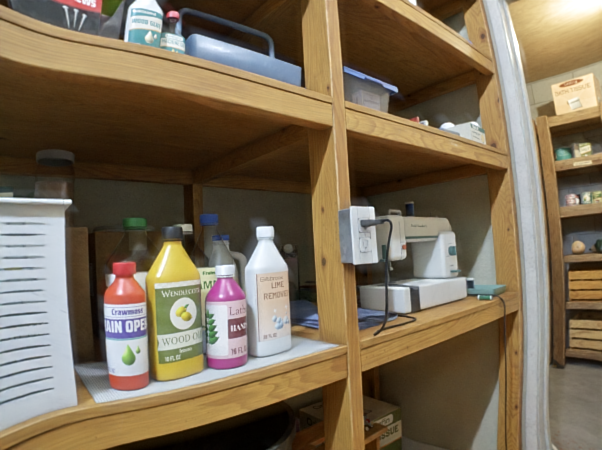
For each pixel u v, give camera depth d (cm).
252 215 174.8
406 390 180.3
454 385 161.1
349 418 76.9
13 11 45.3
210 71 63.7
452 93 164.3
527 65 300.3
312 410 172.2
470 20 150.3
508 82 143.5
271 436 93.4
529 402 133.5
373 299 115.8
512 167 144.6
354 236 75.0
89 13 52.4
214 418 58.0
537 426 131.3
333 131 81.6
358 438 77.2
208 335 65.6
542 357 135.4
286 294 76.1
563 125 295.1
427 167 155.4
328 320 82.1
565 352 272.3
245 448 98.4
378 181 182.0
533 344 134.7
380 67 147.8
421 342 94.4
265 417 95.5
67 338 47.0
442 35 118.4
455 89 159.7
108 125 85.7
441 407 165.3
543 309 137.8
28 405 43.2
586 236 299.0
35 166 104.0
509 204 139.9
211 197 162.6
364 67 147.2
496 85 143.2
